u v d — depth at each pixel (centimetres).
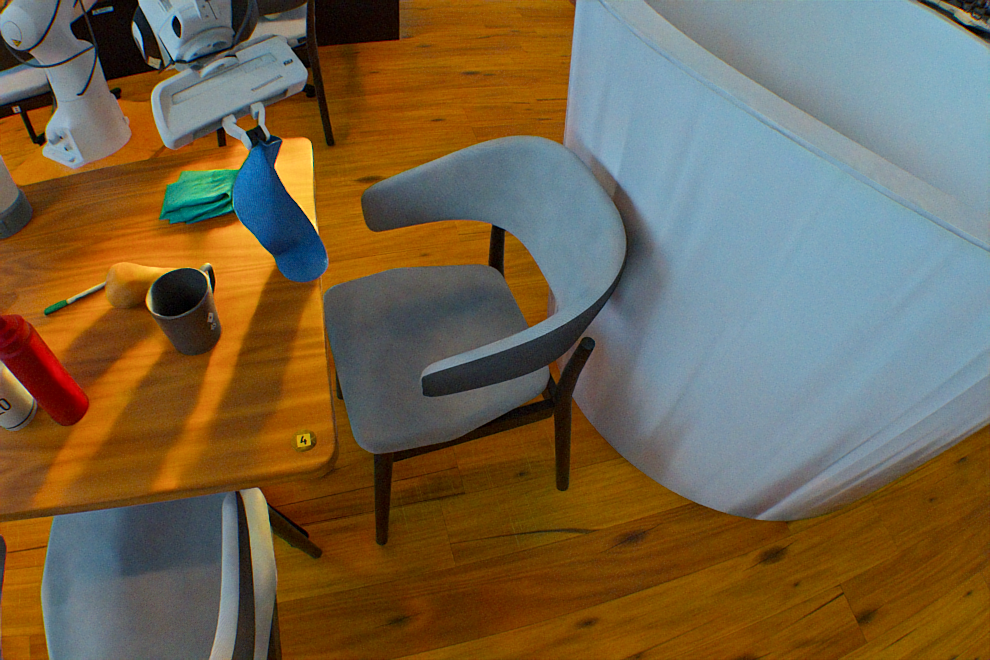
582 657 122.2
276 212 73.2
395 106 246.7
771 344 92.8
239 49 185.8
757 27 159.6
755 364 98.4
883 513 151.5
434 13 317.2
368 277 121.8
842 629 129.8
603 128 100.1
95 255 80.6
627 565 136.7
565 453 129.6
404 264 188.2
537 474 149.1
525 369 92.4
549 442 155.2
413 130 236.0
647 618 129.0
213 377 70.5
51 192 88.6
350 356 109.2
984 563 143.2
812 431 104.2
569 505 144.8
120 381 68.1
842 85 166.1
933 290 68.4
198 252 83.2
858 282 74.3
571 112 117.6
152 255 81.8
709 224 86.5
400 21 305.9
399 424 101.8
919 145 158.5
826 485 122.0
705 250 90.3
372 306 117.1
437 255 192.3
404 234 196.7
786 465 117.3
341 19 269.9
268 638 79.3
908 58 149.3
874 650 126.5
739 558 140.1
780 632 128.8
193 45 59.4
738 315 93.4
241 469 63.7
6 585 109.3
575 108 113.1
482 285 123.9
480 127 242.4
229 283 80.1
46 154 100.5
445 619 124.3
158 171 94.1
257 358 73.1
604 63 92.5
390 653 118.1
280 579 124.5
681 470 139.1
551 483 148.0
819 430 103.1
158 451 63.3
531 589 130.8
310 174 96.8
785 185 72.0
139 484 60.5
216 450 64.6
